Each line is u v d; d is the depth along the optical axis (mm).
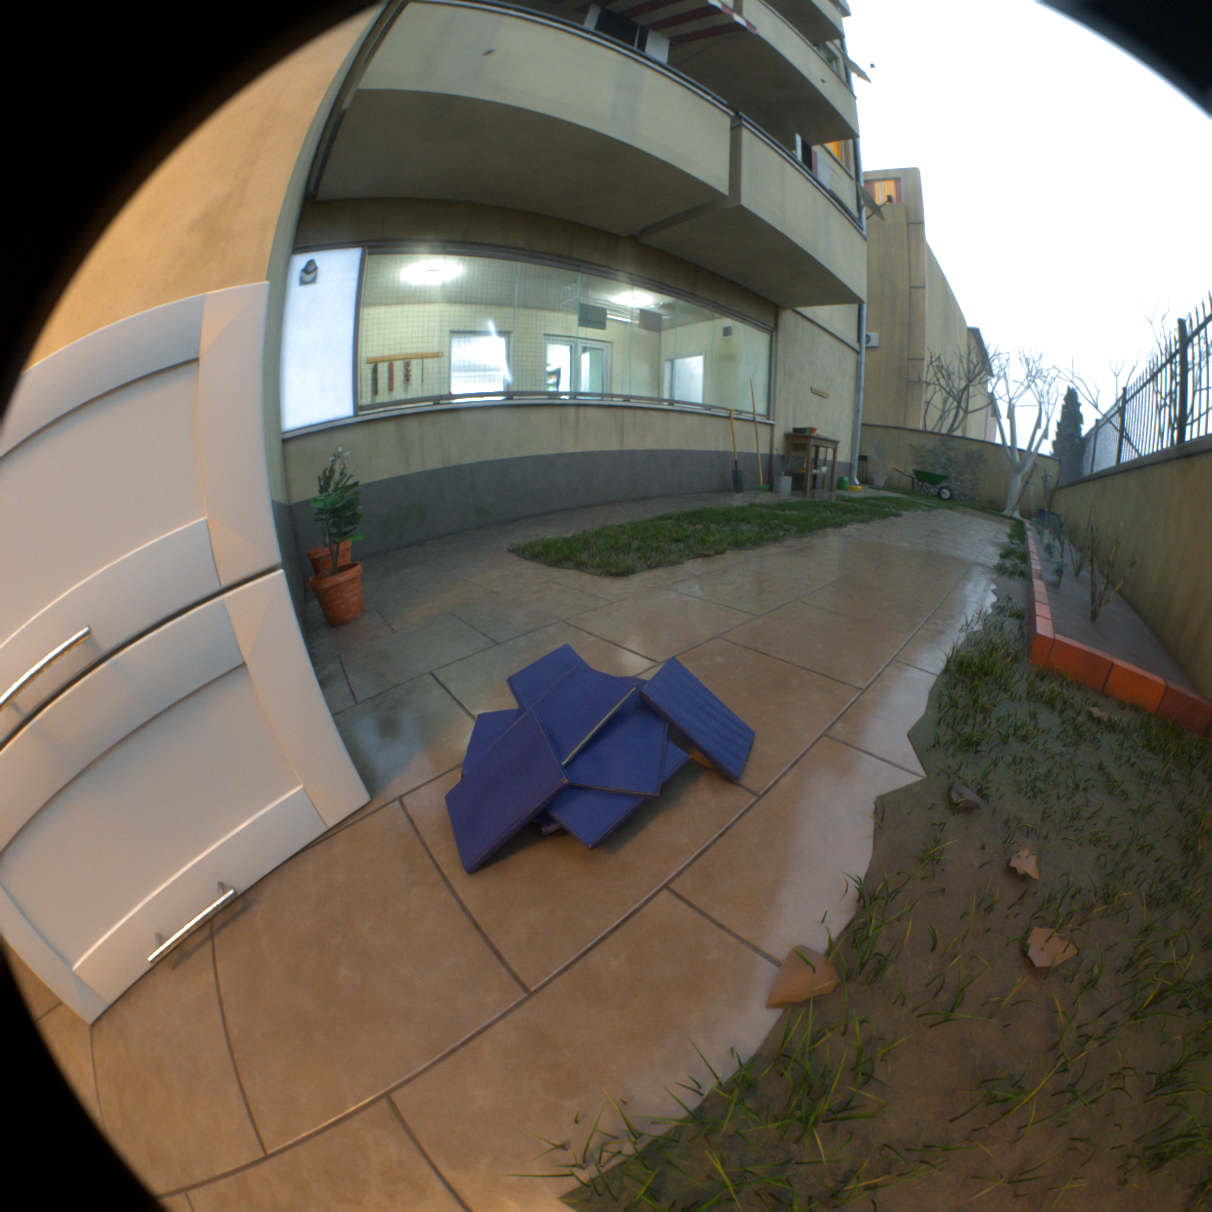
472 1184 154
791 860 511
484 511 2828
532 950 385
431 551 2183
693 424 4119
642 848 523
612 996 350
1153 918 335
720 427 4441
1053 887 428
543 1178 178
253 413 239
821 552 2046
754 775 651
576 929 415
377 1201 98
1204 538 798
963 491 9066
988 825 540
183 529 209
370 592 1519
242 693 331
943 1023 306
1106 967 303
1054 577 1900
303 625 1035
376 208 1011
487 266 1872
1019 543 3395
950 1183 157
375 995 292
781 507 3496
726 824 564
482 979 344
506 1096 241
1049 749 666
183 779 253
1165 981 227
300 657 399
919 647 1090
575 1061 286
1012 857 472
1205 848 366
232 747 323
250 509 284
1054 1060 233
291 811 409
